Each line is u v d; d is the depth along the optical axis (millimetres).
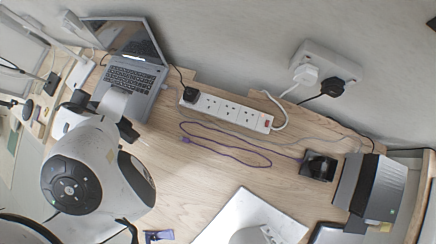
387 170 275
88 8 296
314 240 361
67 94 525
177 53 477
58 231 97
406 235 238
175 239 411
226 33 309
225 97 482
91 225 138
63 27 331
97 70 532
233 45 345
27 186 1185
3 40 340
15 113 542
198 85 493
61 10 308
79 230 127
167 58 539
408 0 80
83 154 111
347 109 396
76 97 215
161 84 489
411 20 95
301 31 223
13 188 1186
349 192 346
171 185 444
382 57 172
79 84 507
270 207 404
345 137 438
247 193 415
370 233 951
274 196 425
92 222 139
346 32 175
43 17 363
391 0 93
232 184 437
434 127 213
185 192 439
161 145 466
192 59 490
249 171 442
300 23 207
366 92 277
